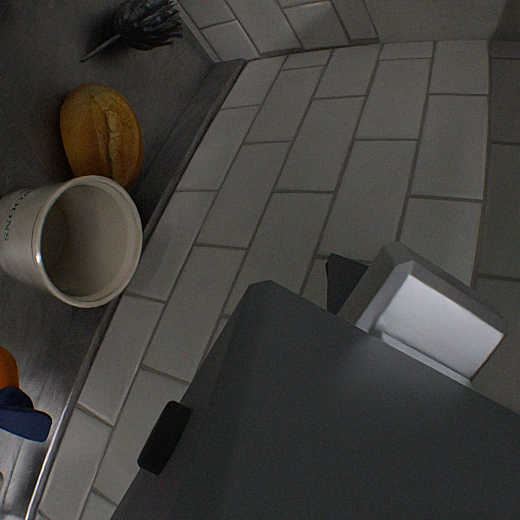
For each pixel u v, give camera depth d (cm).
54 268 48.4
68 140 45.2
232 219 49.5
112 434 42.6
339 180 45.4
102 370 47.5
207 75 68.3
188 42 63.4
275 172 50.1
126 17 47.1
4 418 23.7
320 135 49.8
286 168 49.6
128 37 49.1
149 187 58.7
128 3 46.7
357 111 49.1
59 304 51.1
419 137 43.2
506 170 36.2
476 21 44.0
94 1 47.7
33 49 42.4
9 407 24.3
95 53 48.8
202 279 47.1
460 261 34.7
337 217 42.9
